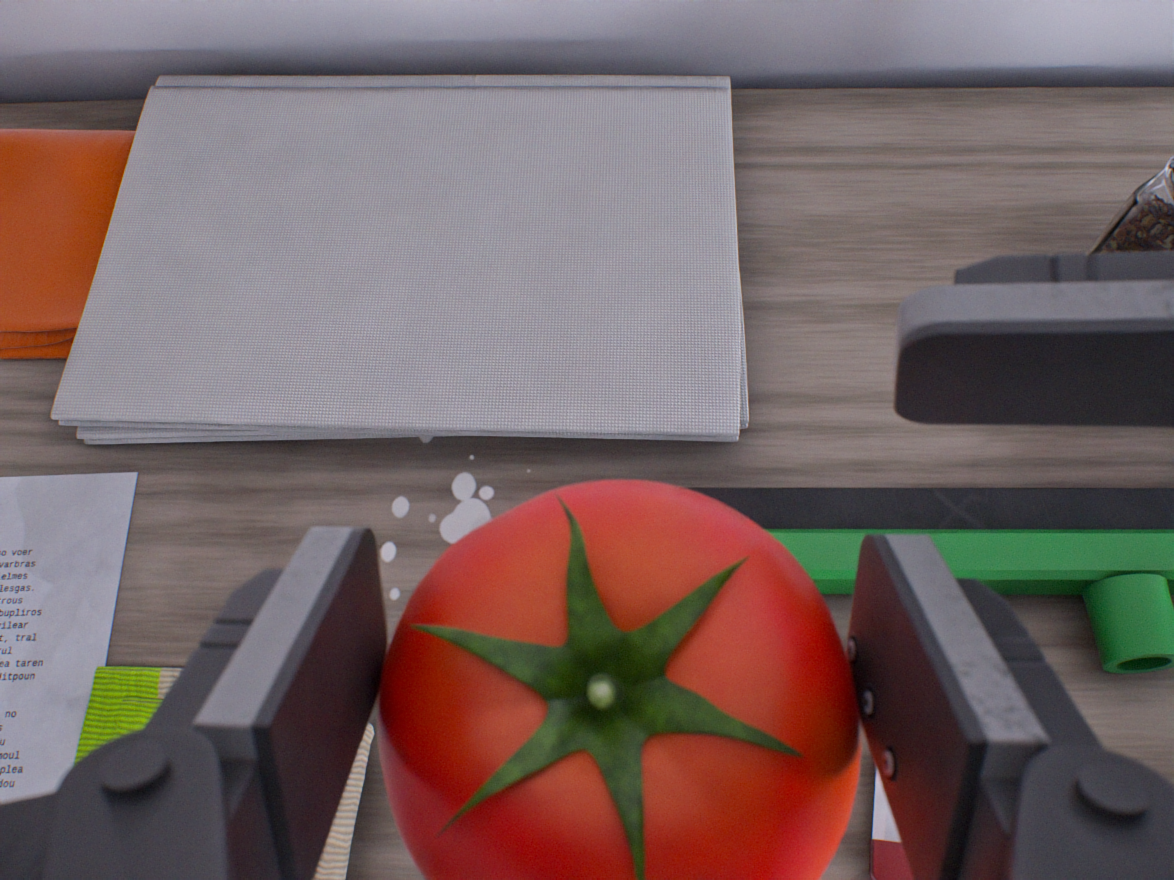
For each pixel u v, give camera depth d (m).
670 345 0.427
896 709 0.097
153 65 0.531
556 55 0.521
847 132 0.504
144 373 0.431
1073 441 0.428
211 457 0.440
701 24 0.500
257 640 0.090
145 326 0.441
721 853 0.095
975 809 0.079
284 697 0.083
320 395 0.424
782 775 0.097
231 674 0.086
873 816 0.367
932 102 0.511
